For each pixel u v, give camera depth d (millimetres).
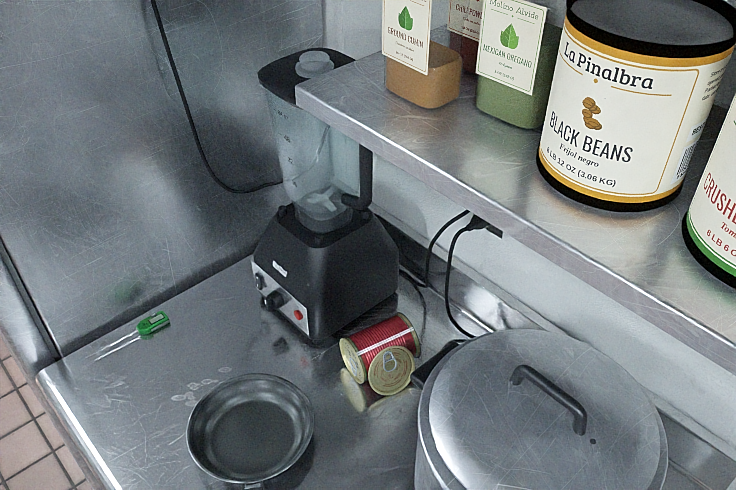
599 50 563
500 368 867
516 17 688
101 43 964
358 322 1258
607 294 601
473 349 908
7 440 2053
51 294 1126
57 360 1222
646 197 638
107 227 1136
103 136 1043
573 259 614
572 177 651
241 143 1248
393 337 1124
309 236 1142
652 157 605
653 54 540
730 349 525
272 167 1337
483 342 919
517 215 647
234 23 1103
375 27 1142
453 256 1278
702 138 751
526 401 820
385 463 1035
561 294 1096
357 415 1102
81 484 1942
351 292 1189
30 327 1130
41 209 1033
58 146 999
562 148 647
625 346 1038
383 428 1083
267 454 1043
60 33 916
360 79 858
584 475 755
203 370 1173
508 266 1167
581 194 654
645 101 567
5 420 2108
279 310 1248
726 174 541
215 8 1064
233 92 1175
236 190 1228
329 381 1155
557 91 634
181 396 1131
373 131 765
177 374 1166
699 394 966
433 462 801
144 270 1242
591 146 617
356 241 1157
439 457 806
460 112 794
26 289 1103
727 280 569
